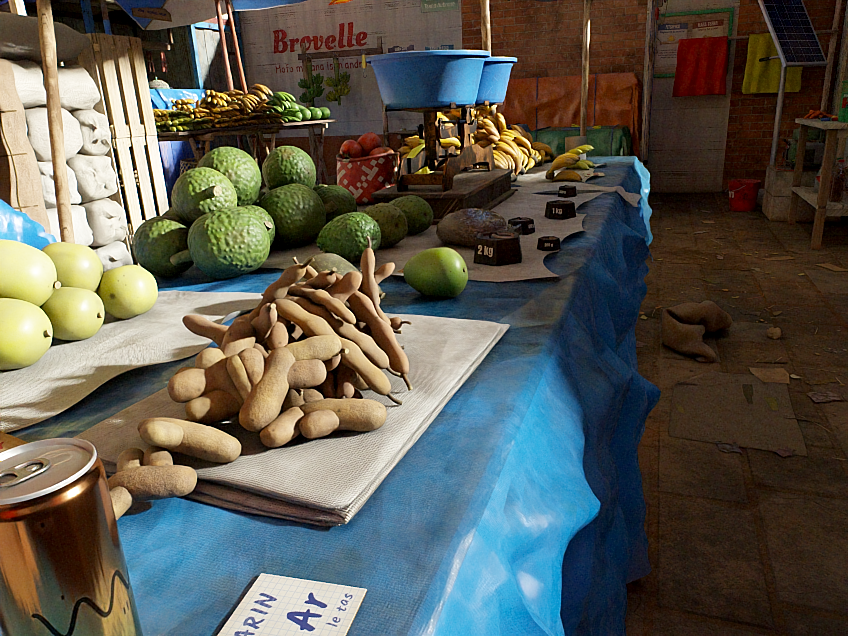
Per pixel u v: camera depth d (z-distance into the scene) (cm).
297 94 799.5
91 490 29.1
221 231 113.3
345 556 44.4
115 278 94.7
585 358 90.3
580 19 669.3
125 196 321.9
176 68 837.6
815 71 616.6
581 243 135.4
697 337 259.3
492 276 112.1
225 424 61.2
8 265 81.3
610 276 127.4
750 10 618.5
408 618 38.8
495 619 44.5
